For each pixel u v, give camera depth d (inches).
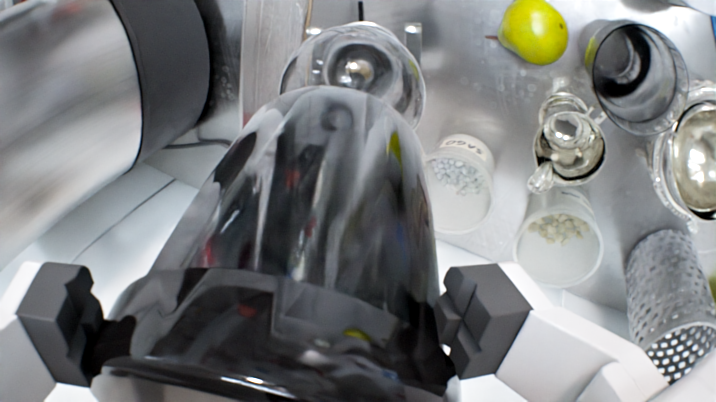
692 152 11.45
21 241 8.93
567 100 14.09
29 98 7.45
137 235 18.37
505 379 2.63
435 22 15.02
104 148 10.99
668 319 10.66
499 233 19.33
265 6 13.94
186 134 18.02
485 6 13.68
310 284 2.30
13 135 7.16
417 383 2.14
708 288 10.79
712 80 9.83
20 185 7.85
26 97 7.34
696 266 11.78
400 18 15.55
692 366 11.07
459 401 2.57
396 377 2.07
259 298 2.12
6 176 7.22
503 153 16.99
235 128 16.40
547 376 2.33
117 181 21.47
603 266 17.38
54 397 10.32
